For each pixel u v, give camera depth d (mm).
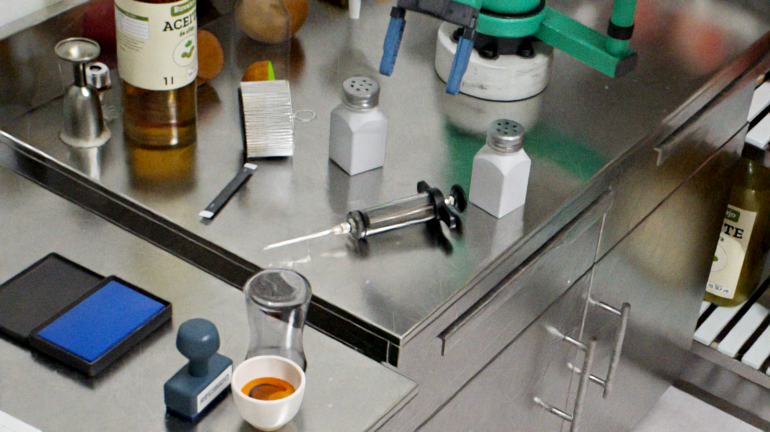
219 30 1765
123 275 1381
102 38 1617
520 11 1701
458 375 1626
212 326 1227
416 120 1680
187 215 1469
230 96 1655
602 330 2030
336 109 1549
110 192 1485
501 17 1692
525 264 1580
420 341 1417
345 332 1411
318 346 1348
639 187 1903
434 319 1425
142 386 1269
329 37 1796
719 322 2639
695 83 1858
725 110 2097
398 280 1444
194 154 1554
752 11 2048
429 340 1435
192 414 1240
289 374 1259
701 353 2613
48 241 1402
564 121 1732
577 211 1647
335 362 1334
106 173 1502
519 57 1739
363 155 1564
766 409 2751
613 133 1729
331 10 1850
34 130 1540
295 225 1486
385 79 1740
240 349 1327
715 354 2598
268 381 1260
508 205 1554
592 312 1955
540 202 1591
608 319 2033
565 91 1788
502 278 1534
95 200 1504
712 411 2722
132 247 1416
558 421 2032
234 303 1376
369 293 1420
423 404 1572
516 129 1517
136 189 1489
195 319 1230
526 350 1789
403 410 1324
